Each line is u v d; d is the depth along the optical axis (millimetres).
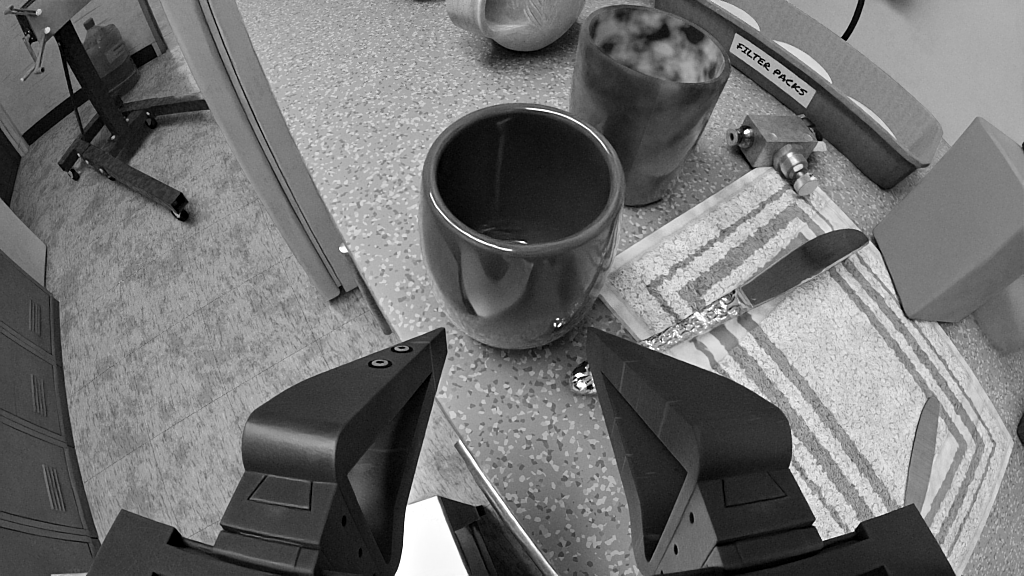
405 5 379
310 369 1094
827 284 250
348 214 250
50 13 698
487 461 191
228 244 1257
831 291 248
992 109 312
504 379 211
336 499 66
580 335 225
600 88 206
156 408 972
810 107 326
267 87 604
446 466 1012
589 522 180
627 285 237
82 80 1019
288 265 1240
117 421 928
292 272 1230
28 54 1126
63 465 748
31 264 1012
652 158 229
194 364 1054
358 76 317
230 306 1155
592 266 153
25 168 1369
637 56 253
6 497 450
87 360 994
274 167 744
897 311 245
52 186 1321
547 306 159
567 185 202
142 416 952
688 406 79
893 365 224
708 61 224
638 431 113
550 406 206
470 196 208
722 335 227
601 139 161
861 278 256
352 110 296
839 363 223
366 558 76
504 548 927
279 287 1202
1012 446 196
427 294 229
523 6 283
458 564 299
